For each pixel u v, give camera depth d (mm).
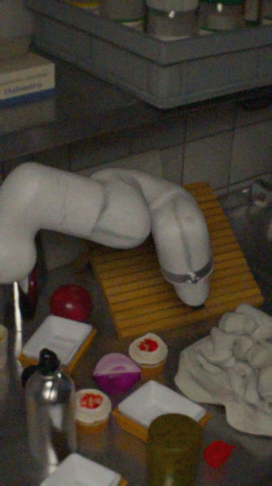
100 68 1230
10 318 1420
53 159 1565
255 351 1308
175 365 1372
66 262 1622
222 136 1836
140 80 1154
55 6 1260
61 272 1607
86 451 1190
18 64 1147
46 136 1093
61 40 1299
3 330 1346
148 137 1694
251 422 1240
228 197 1827
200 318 1467
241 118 1849
